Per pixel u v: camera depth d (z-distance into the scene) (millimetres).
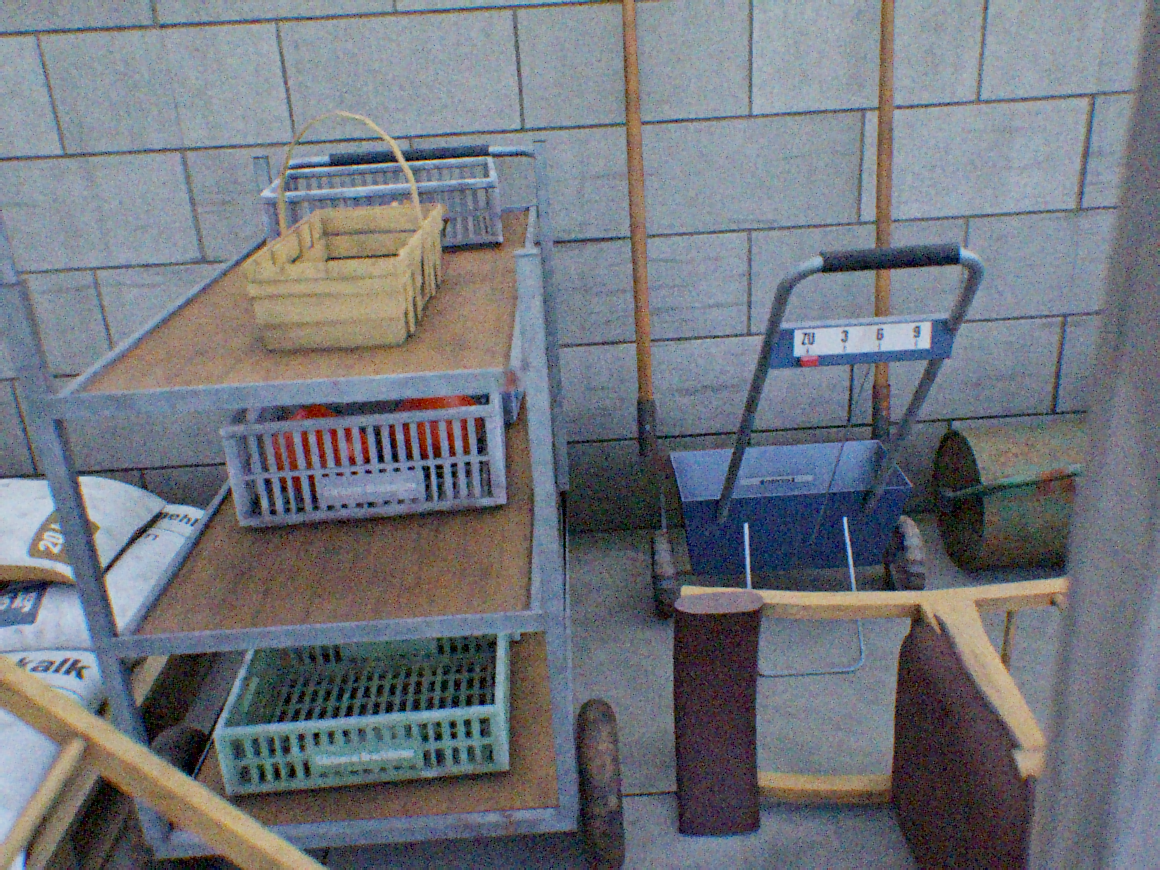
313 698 1710
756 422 2580
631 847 1677
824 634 2201
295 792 1505
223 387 1180
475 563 1448
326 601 1375
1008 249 2437
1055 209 2405
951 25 2249
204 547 1537
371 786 1507
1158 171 573
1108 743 668
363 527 1569
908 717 1538
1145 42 579
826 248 2422
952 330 1538
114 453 2563
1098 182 2382
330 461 1552
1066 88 2305
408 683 1734
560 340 2489
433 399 1677
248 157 2310
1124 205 609
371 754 1487
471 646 1760
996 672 1386
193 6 2192
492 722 1471
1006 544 2265
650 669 2119
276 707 1669
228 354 1328
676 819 1729
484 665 1761
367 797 1487
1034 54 2277
